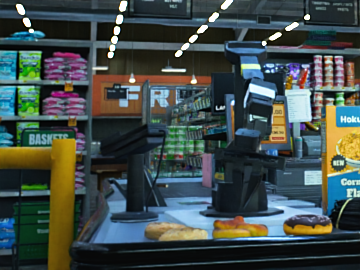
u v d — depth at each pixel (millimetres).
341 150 1779
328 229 1444
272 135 3601
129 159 1845
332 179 1765
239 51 1720
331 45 7573
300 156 3547
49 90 6946
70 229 2401
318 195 3312
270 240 1195
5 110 6404
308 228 1419
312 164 3315
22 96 6472
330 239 1218
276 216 1731
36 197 6793
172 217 1778
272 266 1191
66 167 2408
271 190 2645
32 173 6808
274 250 1192
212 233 1409
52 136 4847
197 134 3940
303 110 3889
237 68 1820
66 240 2385
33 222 4777
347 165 1777
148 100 6846
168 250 1152
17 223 4748
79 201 5123
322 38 7537
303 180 3291
